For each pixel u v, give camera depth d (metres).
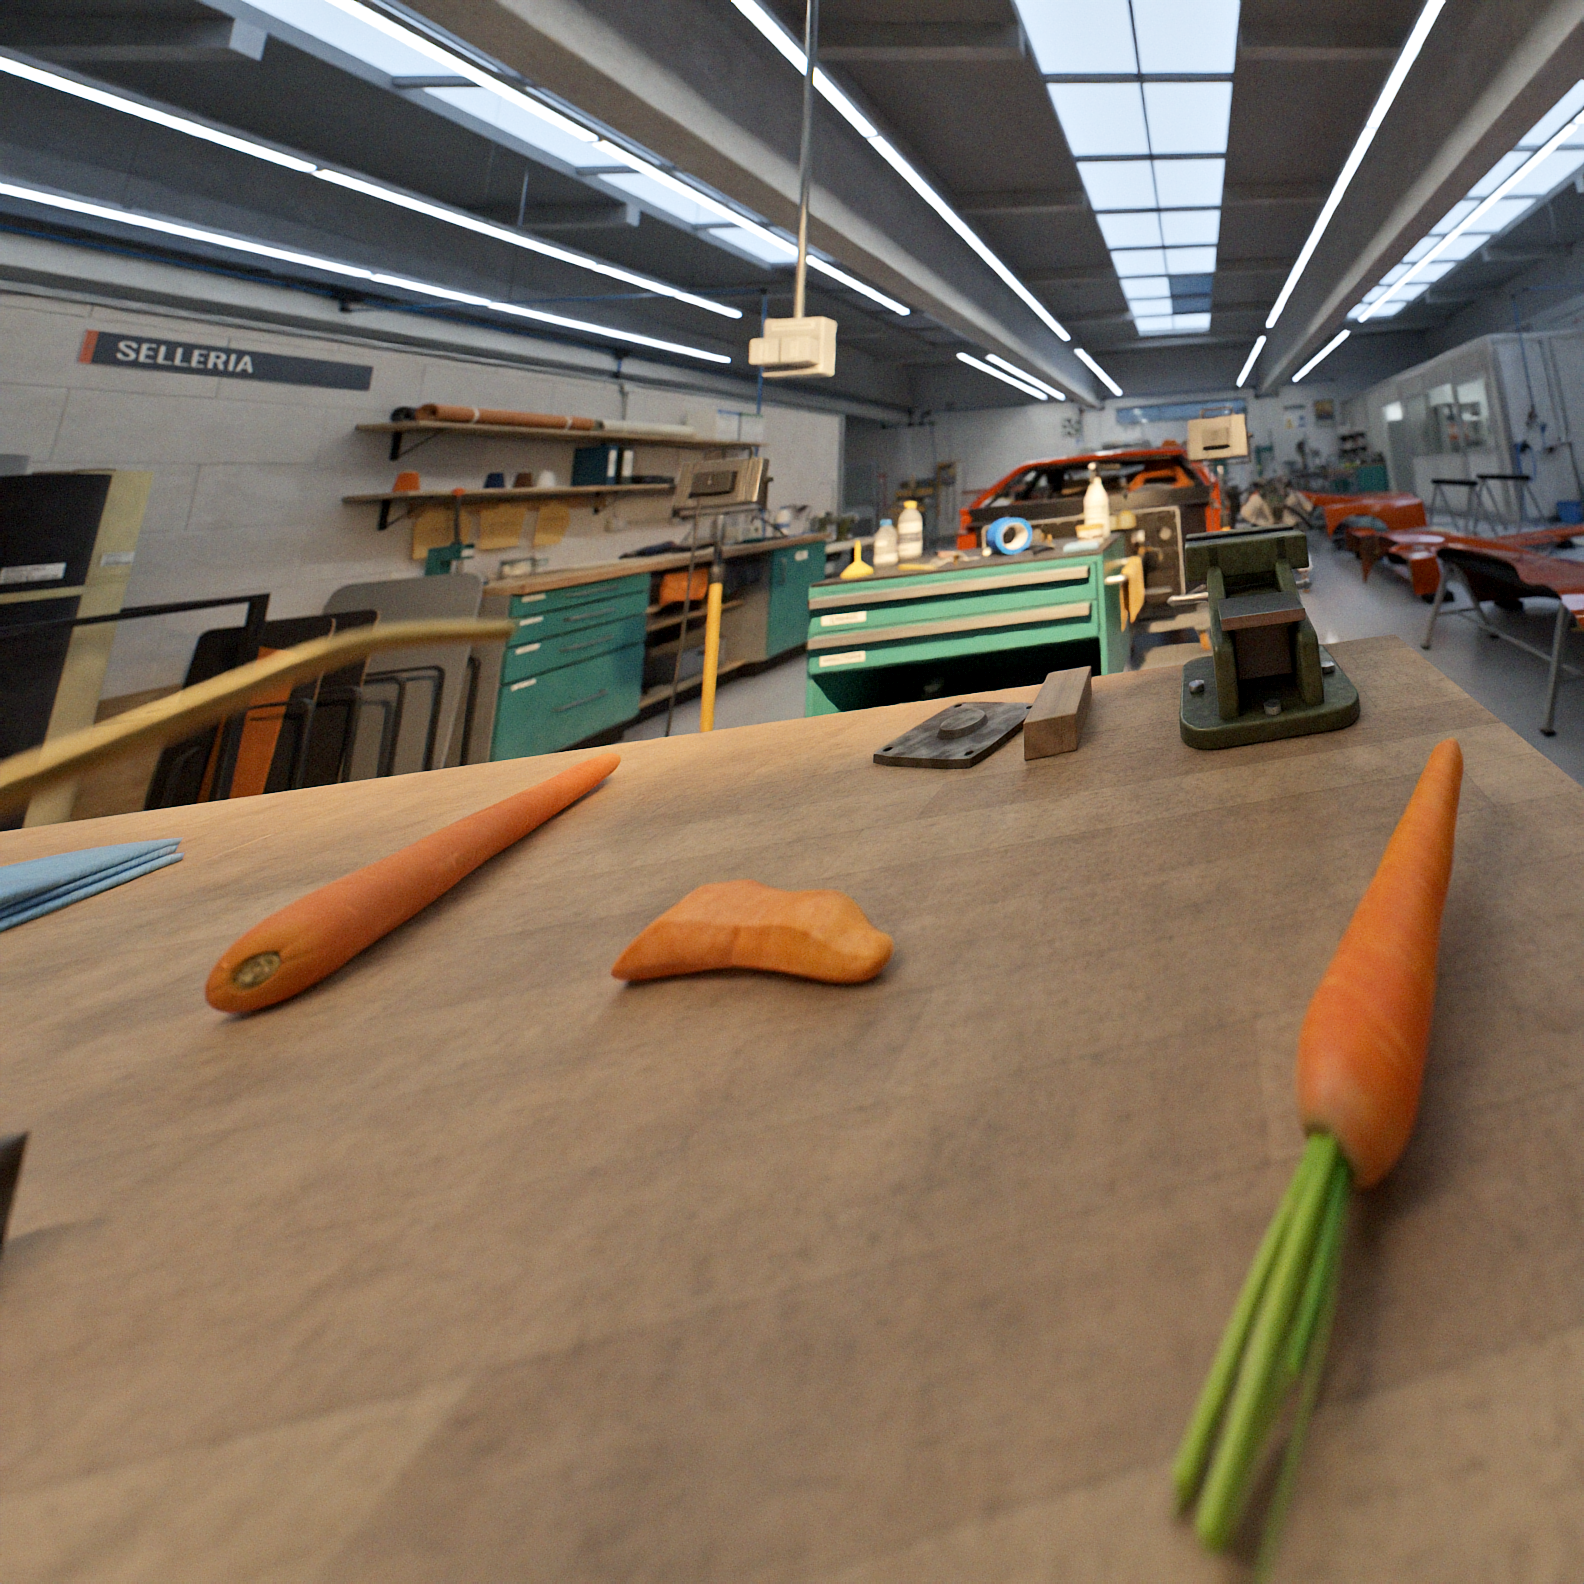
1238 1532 0.097
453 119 3.843
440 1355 0.127
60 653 1.410
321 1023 0.220
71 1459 0.117
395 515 2.298
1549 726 1.835
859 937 0.219
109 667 1.675
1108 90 4.347
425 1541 0.104
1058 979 0.208
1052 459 3.763
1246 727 0.370
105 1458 0.117
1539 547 4.122
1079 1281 0.129
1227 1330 0.119
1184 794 0.320
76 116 3.157
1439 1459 0.102
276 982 0.229
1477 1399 0.108
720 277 6.769
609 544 3.121
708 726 1.502
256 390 1.980
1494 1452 0.102
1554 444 6.548
